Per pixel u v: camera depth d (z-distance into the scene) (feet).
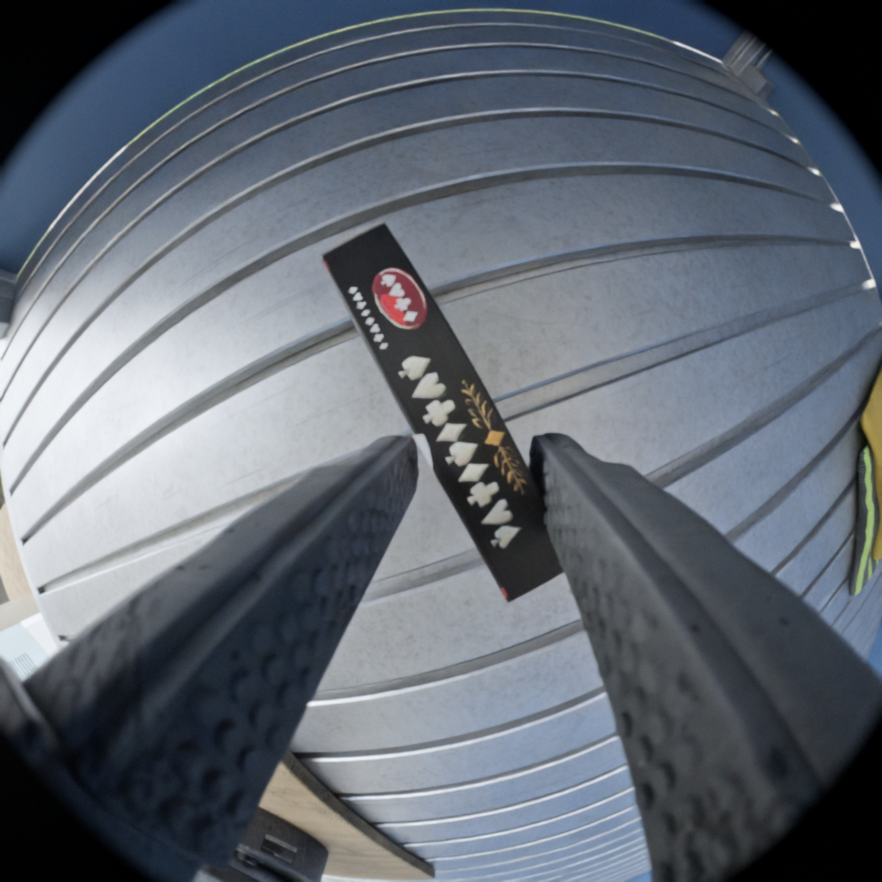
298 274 0.433
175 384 0.442
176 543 0.456
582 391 0.440
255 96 0.410
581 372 0.474
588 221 0.424
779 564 0.467
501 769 0.468
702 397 0.434
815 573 0.445
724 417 0.434
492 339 0.435
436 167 0.423
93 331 0.439
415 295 0.223
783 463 0.436
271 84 0.408
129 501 0.452
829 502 0.437
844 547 0.443
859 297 0.404
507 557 0.230
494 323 0.434
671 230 0.421
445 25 0.392
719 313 0.426
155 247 0.430
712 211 0.415
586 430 0.438
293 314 0.436
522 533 0.230
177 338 0.438
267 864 0.288
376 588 0.491
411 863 0.451
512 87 0.408
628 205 0.421
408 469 0.285
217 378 0.441
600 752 0.465
